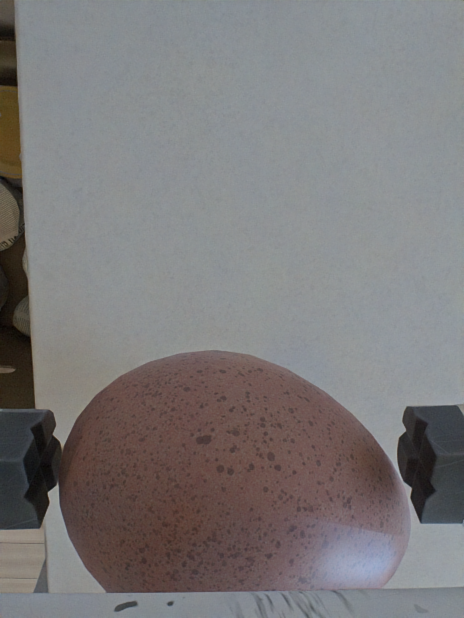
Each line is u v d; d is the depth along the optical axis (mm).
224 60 277
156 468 86
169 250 311
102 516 88
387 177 306
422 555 413
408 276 328
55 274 311
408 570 417
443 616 54
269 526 85
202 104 284
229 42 275
